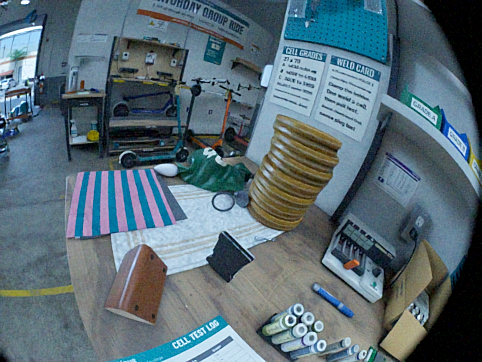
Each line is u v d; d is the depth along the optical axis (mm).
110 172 456
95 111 2279
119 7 1537
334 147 284
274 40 3421
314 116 536
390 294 176
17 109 2441
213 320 192
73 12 3040
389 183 329
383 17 161
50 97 4389
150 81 2118
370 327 125
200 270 273
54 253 843
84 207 317
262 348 150
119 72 2079
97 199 350
